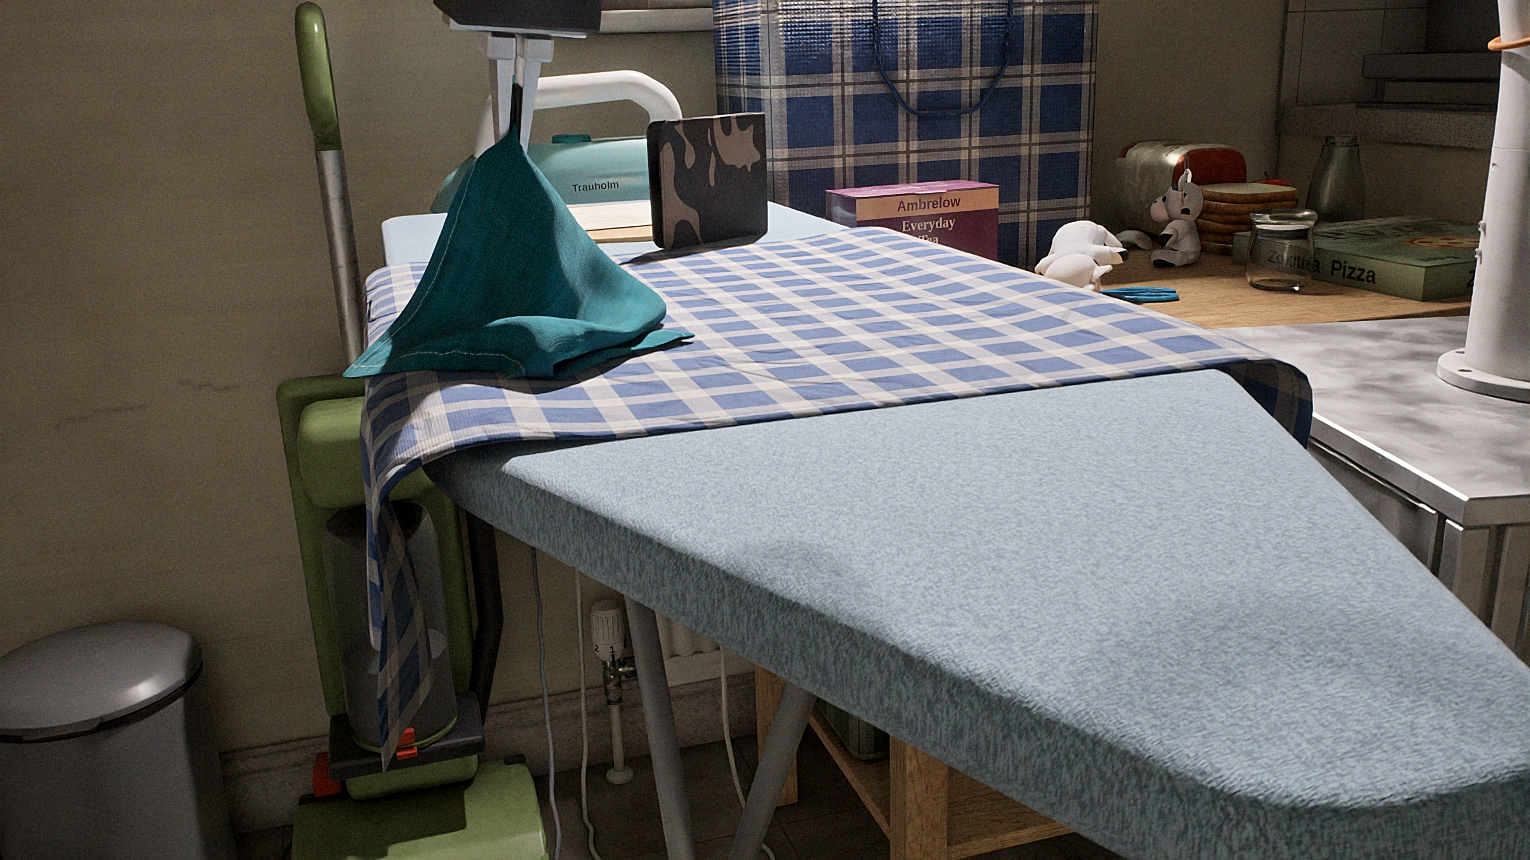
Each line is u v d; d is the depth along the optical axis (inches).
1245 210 58.89
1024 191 55.68
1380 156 69.23
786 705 30.83
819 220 42.22
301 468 56.00
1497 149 31.43
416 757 60.55
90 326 59.82
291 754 68.11
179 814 56.57
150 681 54.90
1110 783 10.23
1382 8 76.05
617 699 70.59
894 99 52.70
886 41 51.90
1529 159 30.40
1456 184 64.58
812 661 12.95
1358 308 47.66
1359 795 9.40
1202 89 74.28
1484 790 9.52
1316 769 9.70
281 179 60.56
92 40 56.61
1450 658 11.34
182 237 59.95
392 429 19.55
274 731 68.05
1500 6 30.75
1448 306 47.43
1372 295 49.90
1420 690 10.81
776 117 51.49
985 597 12.92
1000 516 15.13
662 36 64.08
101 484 61.92
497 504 17.85
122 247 59.30
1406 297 49.02
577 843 66.38
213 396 62.36
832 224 41.14
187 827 57.05
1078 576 13.35
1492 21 66.18
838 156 52.65
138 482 62.42
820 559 14.03
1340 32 75.63
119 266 59.48
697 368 22.63
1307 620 12.17
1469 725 10.24
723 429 19.03
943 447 17.81
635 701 73.44
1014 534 14.56
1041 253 56.79
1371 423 29.88
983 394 20.36
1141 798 10.02
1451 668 11.16
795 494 16.13
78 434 60.98
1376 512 28.38
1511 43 30.16
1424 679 10.99
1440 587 12.96
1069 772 10.53
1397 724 10.29
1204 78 74.12
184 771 56.62
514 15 22.17
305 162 60.67
